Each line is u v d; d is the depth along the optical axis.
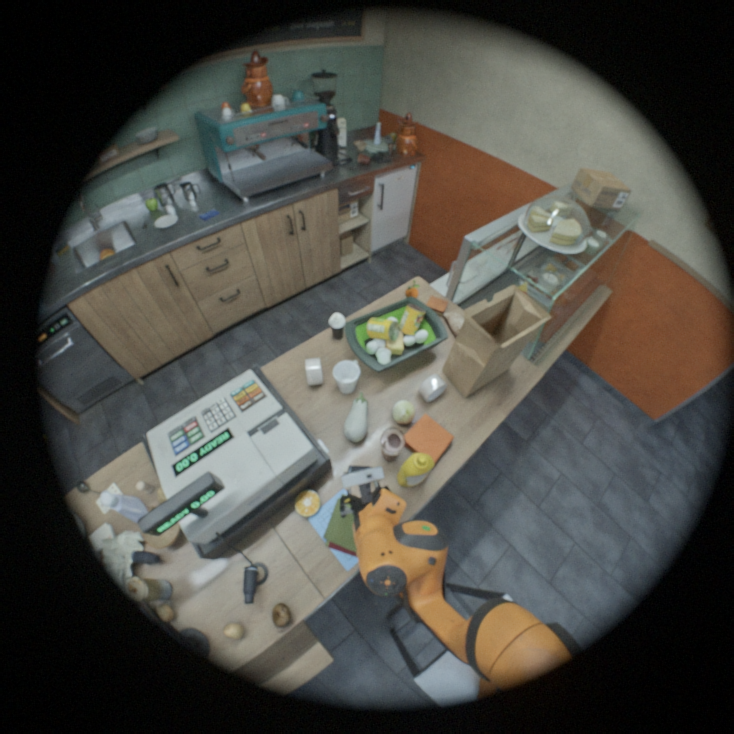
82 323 1.506
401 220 2.861
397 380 1.137
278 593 0.732
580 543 1.661
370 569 0.500
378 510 0.633
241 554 0.775
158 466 0.718
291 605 0.719
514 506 1.772
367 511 0.638
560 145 1.669
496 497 1.796
